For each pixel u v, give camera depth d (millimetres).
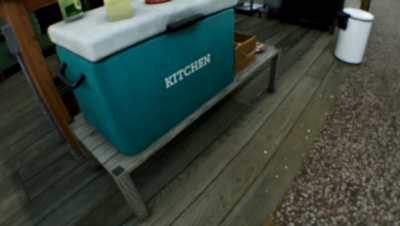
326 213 753
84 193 891
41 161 1042
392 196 747
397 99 1269
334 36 2210
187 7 599
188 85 735
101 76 490
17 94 1661
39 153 1089
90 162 942
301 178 895
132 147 644
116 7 503
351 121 1143
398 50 1949
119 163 646
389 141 991
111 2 491
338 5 2009
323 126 1132
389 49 1960
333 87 1418
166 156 1047
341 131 1090
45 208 820
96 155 674
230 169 966
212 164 995
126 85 541
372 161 910
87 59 489
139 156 665
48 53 2405
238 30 2388
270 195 847
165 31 581
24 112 1424
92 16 607
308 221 740
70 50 528
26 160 1047
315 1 2149
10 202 827
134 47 524
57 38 560
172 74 656
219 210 815
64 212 811
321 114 1208
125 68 520
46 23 1242
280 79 1528
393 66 1652
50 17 1252
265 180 906
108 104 541
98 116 646
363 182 831
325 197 808
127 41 495
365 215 712
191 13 618
